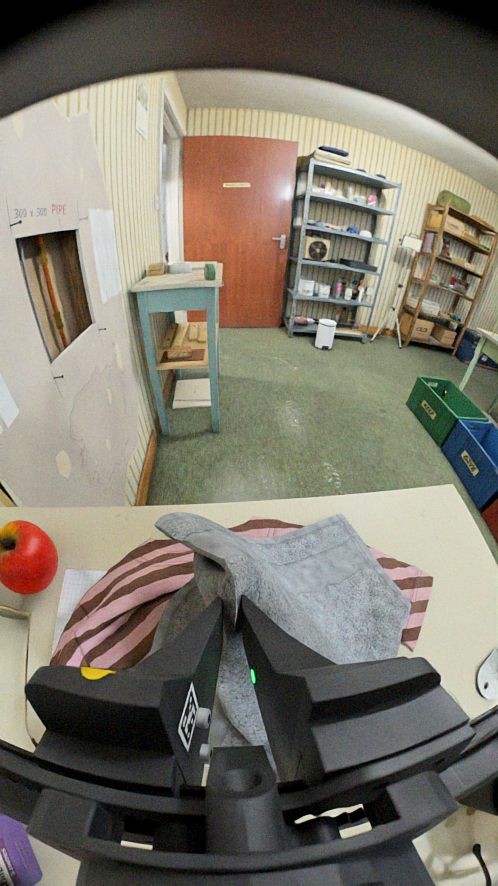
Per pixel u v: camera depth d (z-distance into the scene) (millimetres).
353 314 2915
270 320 2774
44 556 182
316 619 176
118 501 902
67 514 255
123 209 693
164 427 1479
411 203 1881
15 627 163
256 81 729
